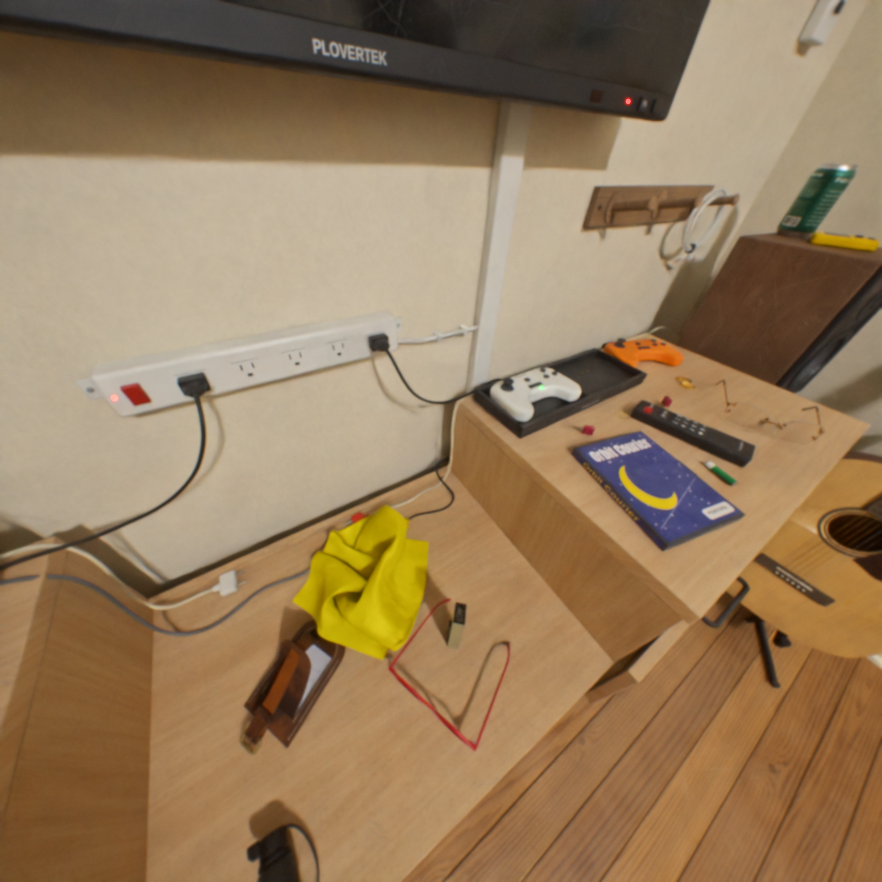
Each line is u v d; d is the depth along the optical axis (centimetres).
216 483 48.9
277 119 29.8
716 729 79.9
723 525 39.7
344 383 50.5
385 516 57.9
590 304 72.9
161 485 44.5
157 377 33.9
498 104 38.9
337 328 41.5
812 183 65.0
